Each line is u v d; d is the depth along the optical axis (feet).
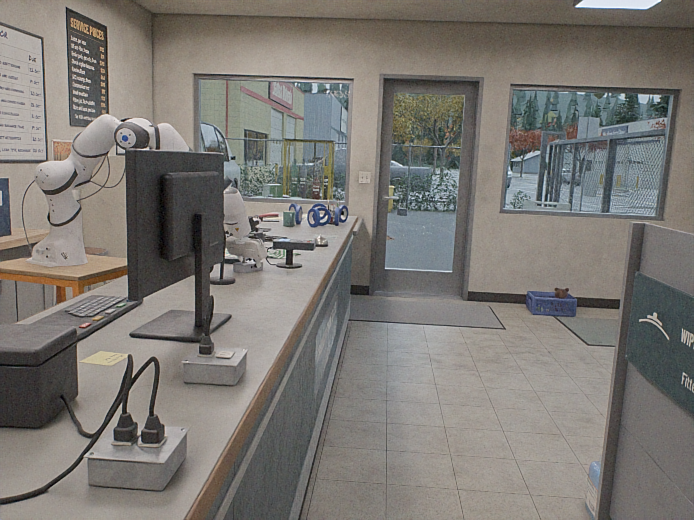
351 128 19.575
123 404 2.722
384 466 8.929
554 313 18.442
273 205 19.960
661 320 5.746
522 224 19.506
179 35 19.277
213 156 5.445
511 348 14.983
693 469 5.284
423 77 18.954
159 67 19.483
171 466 2.708
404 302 19.330
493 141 19.147
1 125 12.051
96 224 15.382
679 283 5.704
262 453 4.595
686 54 18.344
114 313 5.246
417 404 11.269
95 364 4.132
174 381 3.885
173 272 4.737
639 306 6.251
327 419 10.458
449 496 8.196
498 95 18.910
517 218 19.486
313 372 7.952
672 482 5.643
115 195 15.226
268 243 10.220
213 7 18.148
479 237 19.668
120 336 4.777
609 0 15.150
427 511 7.822
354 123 19.350
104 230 15.394
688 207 19.067
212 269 7.428
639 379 6.465
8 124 12.270
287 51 19.130
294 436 6.388
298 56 19.132
